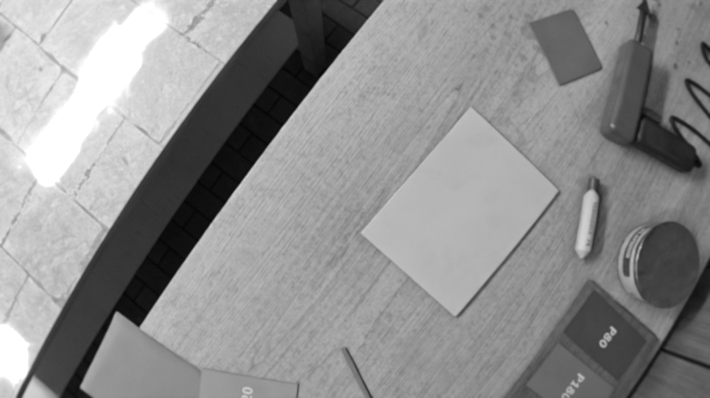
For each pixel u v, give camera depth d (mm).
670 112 614
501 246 602
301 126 613
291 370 602
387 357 602
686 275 548
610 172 611
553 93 615
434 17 618
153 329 603
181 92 798
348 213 609
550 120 613
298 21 1104
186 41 802
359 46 616
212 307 604
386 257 607
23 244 789
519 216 604
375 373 602
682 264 548
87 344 1259
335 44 1529
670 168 611
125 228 1271
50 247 789
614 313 595
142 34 802
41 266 787
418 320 604
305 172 611
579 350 595
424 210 604
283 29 1291
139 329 602
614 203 610
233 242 607
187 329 603
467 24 618
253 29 806
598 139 613
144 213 1273
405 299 605
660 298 547
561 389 591
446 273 601
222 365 602
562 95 615
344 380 601
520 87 615
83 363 1490
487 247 602
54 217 790
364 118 613
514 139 612
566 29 614
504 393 600
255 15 803
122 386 598
